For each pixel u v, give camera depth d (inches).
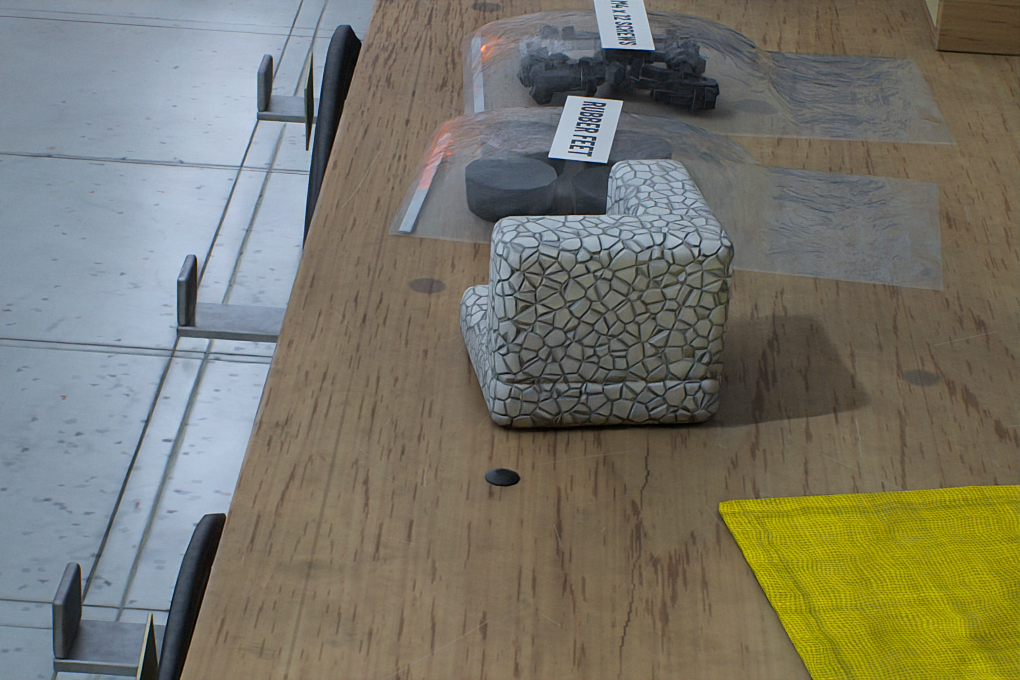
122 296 108.09
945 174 31.79
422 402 25.45
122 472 94.43
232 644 21.31
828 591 22.47
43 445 95.96
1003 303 28.38
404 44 35.04
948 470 24.77
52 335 104.37
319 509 23.42
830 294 28.34
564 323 24.49
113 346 103.77
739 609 22.25
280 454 24.32
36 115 126.34
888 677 21.27
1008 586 22.72
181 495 93.13
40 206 116.21
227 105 129.03
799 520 23.58
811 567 22.83
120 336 104.64
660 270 24.42
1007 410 26.00
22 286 108.43
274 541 22.86
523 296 24.30
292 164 122.42
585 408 24.93
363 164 31.03
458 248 28.91
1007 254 29.63
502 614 21.96
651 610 22.15
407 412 25.24
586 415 24.96
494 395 24.81
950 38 35.90
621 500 23.88
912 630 21.96
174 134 125.07
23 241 112.62
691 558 22.99
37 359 102.36
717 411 25.63
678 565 22.87
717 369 25.02
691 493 24.07
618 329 24.62
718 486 24.23
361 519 23.29
